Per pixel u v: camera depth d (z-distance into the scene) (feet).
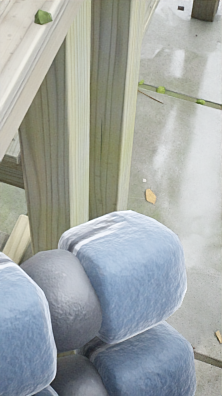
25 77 0.951
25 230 2.741
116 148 2.754
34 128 1.902
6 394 0.328
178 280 0.363
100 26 2.280
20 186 3.292
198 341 3.632
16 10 0.988
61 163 1.986
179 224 4.000
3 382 0.325
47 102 1.794
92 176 2.964
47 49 1.009
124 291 0.347
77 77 1.764
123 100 2.520
